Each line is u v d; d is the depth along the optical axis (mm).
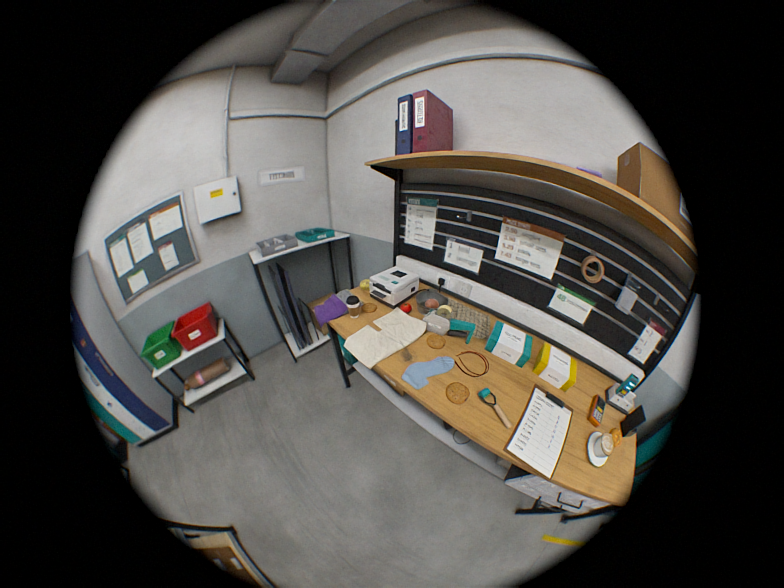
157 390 649
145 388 487
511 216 619
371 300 1026
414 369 630
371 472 864
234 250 1175
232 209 954
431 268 1042
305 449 960
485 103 423
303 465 851
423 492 727
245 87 448
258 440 930
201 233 892
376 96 735
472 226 791
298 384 1447
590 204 344
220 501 359
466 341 725
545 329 648
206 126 465
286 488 669
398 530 494
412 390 559
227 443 811
